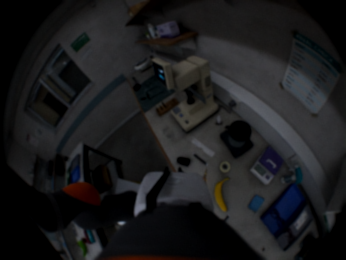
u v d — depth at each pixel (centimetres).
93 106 166.5
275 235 23.4
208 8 29.9
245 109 55.4
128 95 198.3
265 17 15.1
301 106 26.8
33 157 90.5
